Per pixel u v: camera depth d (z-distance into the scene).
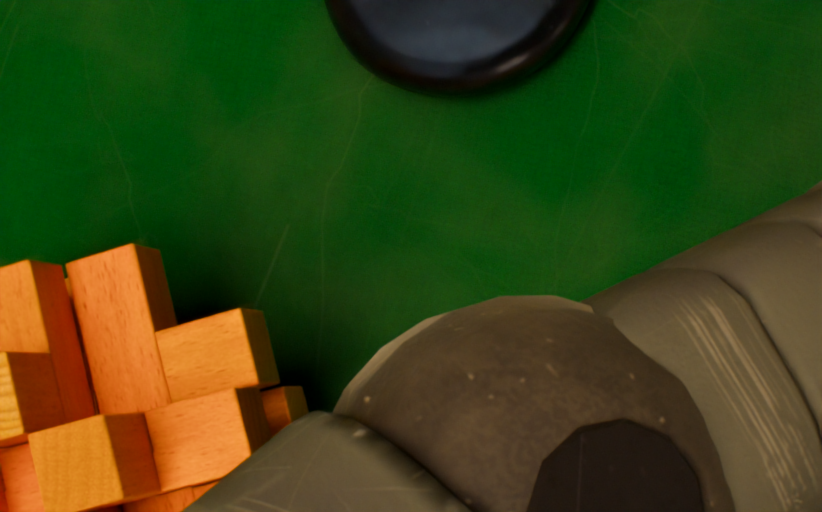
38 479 0.247
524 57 0.307
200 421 0.260
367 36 0.313
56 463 0.246
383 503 0.083
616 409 0.087
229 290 0.326
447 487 0.085
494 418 0.086
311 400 0.321
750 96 0.307
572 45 0.315
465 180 0.318
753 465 0.091
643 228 0.309
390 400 0.091
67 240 0.335
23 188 0.339
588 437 0.085
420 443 0.087
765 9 0.308
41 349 0.268
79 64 0.338
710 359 0.092
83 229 0.335
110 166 0.335
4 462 0.267
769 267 0.097
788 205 0.107
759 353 0.093
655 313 0.094
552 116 0.315
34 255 0.337
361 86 0.324
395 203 0.320
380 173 0.322
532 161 0.315
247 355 0.275
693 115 0.309
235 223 0.327
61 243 0.335
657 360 0.092
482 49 0.308
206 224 0.329
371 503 0.083
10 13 0.343
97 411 0.280
